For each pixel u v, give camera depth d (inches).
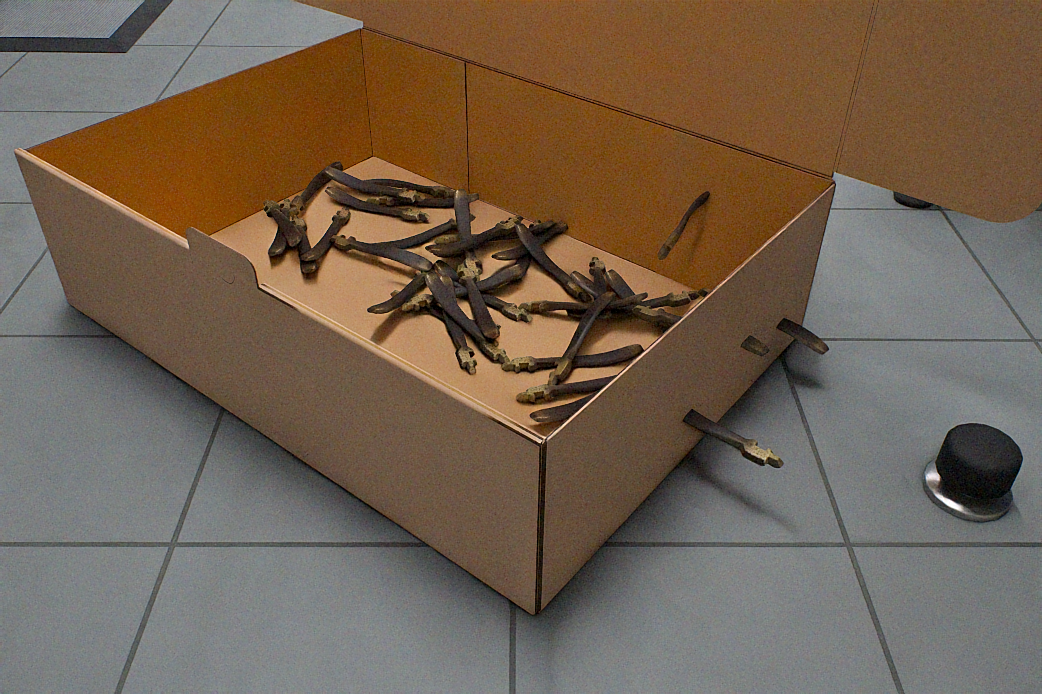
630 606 15.30
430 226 24.57
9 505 16.82
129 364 20.01
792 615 15.21
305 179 25.92
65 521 16.55
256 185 24.63
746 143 19.65
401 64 24.98
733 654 14.62
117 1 37.69
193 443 18.14
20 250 23.48
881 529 16.68
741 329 17.64
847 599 15.47
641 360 14.32
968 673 14.42
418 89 25.04
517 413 18.87
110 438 18.22
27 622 14.89
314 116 25.27
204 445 18.10
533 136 23.34
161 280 17.78
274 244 23.37
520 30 21.99
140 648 14.55
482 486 14.12
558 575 15.13
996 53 15.85
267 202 24.80
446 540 15.67
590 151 22.42
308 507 16.89
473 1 22.47
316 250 23.07
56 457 17.79
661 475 17.29
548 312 21.62
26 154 19.09
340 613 15.11
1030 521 16.88
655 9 19.50
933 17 16.20
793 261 18.56
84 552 16.01
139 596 15.32
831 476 17.69
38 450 17.93
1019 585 15.75
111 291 19.62
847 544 16.40
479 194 25.63
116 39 34.57
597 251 23.72
